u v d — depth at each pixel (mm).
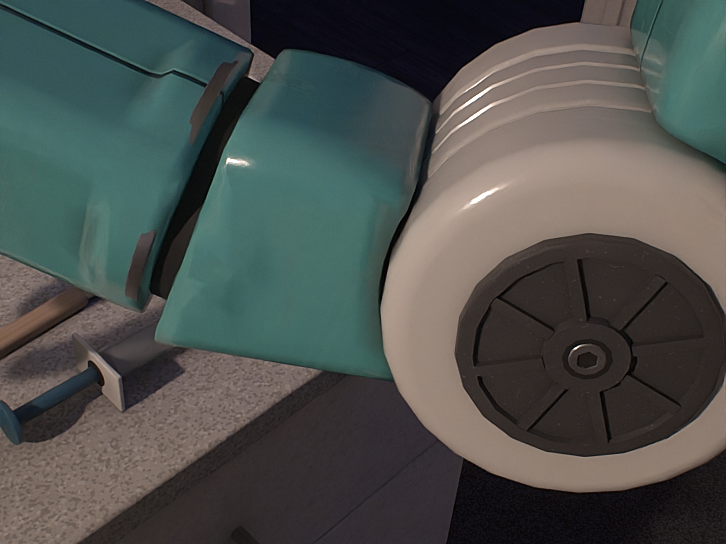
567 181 193
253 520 616
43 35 225
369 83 248
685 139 194
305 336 235
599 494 1573
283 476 615
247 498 595
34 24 226
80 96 218
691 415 215
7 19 224
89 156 215
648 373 212
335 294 227
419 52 2540
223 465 553
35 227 236
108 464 501
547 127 203
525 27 2672
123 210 221
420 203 214
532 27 2674
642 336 207
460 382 222
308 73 243
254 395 540
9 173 223
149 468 501
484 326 211
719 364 207
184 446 513
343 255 221
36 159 217
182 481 510
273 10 2653
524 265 200
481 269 205
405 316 215
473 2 2758
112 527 485
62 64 222
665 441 223
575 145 194
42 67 219
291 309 231
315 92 234
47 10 230
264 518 626
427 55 2532
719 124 190
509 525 1520
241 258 224
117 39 232
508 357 214
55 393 509
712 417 218
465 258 205
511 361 214
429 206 207
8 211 234
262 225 220
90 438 512
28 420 501
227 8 960
